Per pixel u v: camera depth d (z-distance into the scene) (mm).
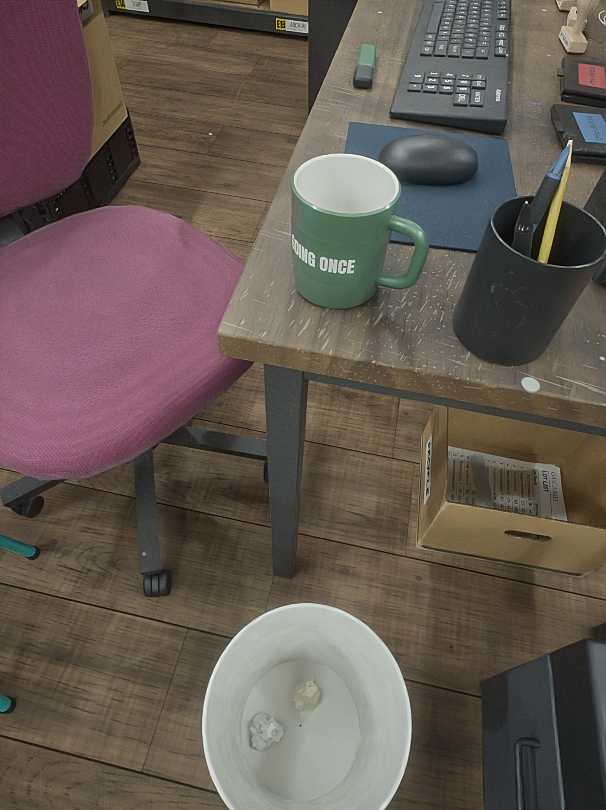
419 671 945
